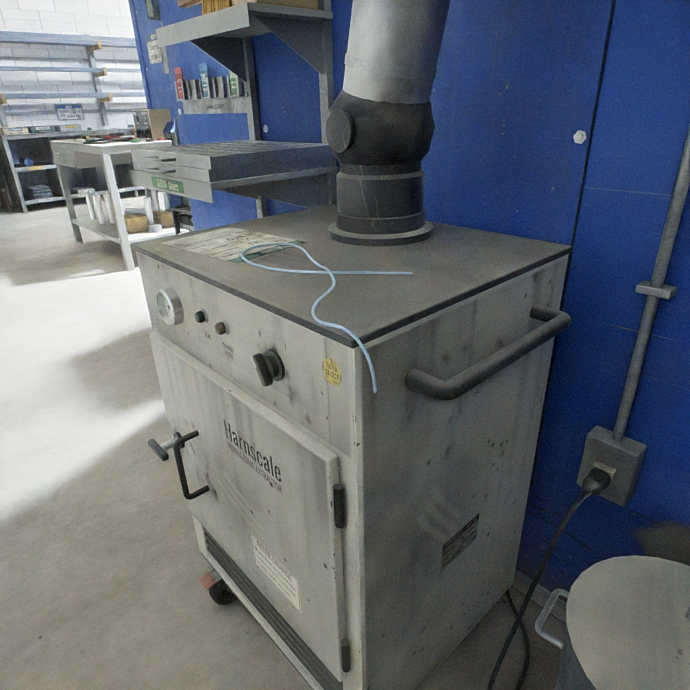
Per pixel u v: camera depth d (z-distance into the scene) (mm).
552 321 684
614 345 883
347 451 564
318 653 775
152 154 1185
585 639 667
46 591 1254
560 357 968
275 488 701
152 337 896
